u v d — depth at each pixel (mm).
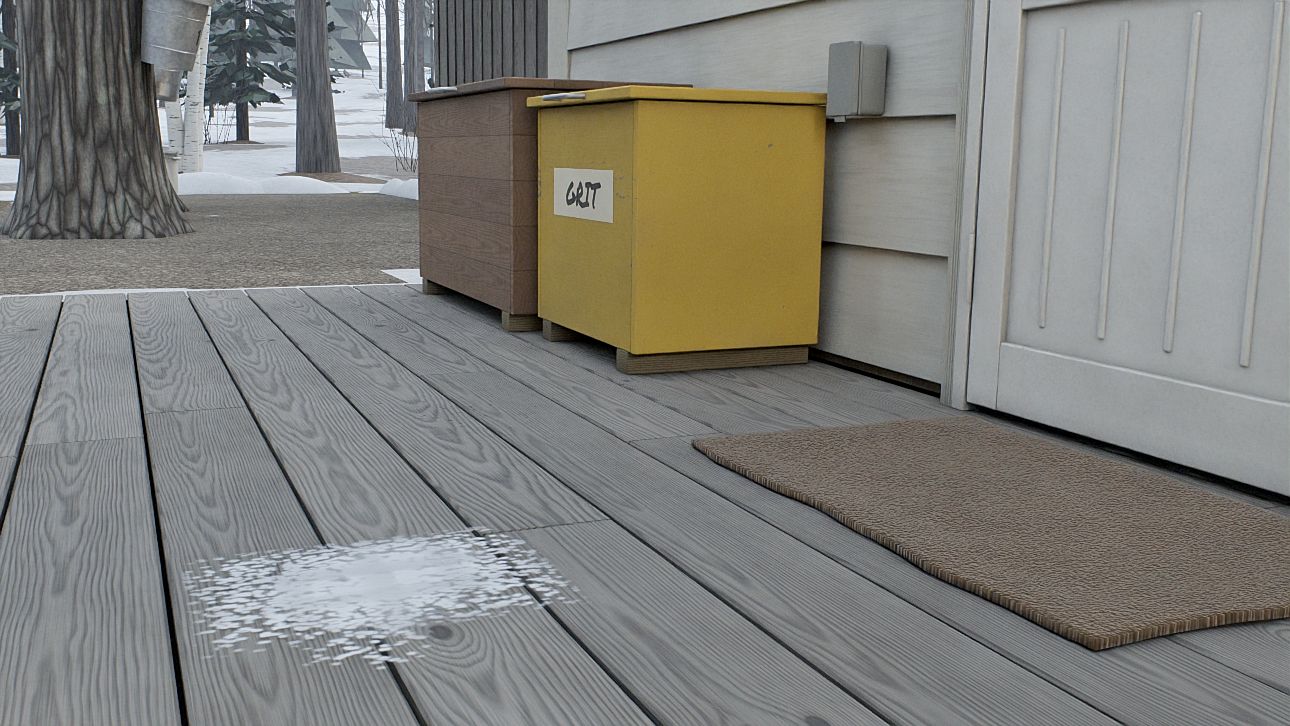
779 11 2297
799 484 1336
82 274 3559
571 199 2241
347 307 2877
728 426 1666
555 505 1280
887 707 820
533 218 2465
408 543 1146
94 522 1202
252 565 1084
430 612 979
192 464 1428
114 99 4996
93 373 1995
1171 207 1433
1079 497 1316
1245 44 1329
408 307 2891
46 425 1618
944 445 1546
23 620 951
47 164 4951
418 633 936
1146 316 1477
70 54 4899
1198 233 1400
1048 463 1456
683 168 1991
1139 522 1221
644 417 1716
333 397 1827
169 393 1839
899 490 1334
